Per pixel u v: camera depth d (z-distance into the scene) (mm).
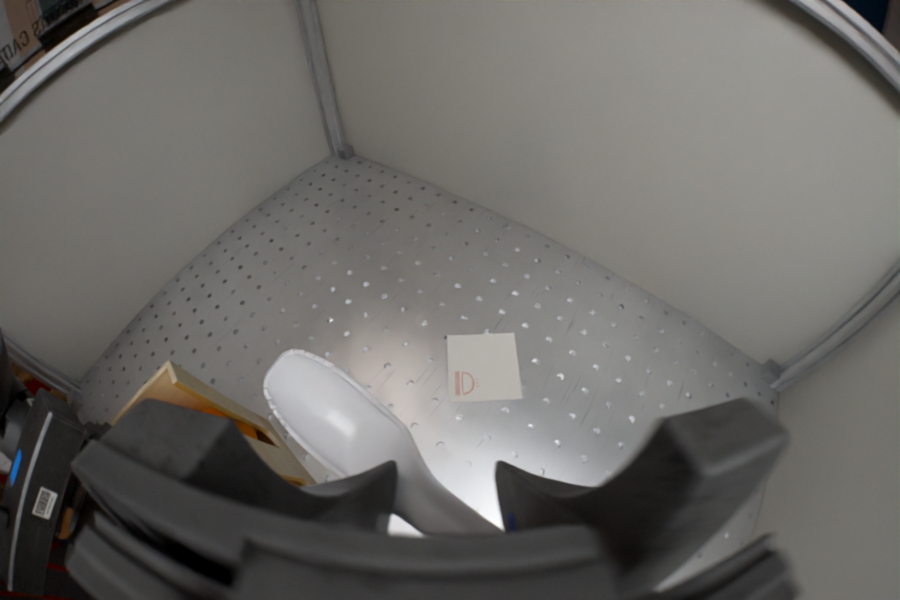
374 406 159
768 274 362
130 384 485
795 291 328
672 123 355
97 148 363
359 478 85
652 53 305
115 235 481
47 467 53
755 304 410
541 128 517
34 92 174
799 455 261
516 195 667
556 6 339
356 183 839
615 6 288
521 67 454
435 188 807
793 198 265
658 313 559
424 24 488
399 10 488
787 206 280
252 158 724
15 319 270
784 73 179
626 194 493
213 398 314
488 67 489
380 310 592
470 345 541
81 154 334
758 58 197
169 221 598
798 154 226
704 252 445
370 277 640
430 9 456
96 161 373
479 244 683
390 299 606
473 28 445
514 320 569
